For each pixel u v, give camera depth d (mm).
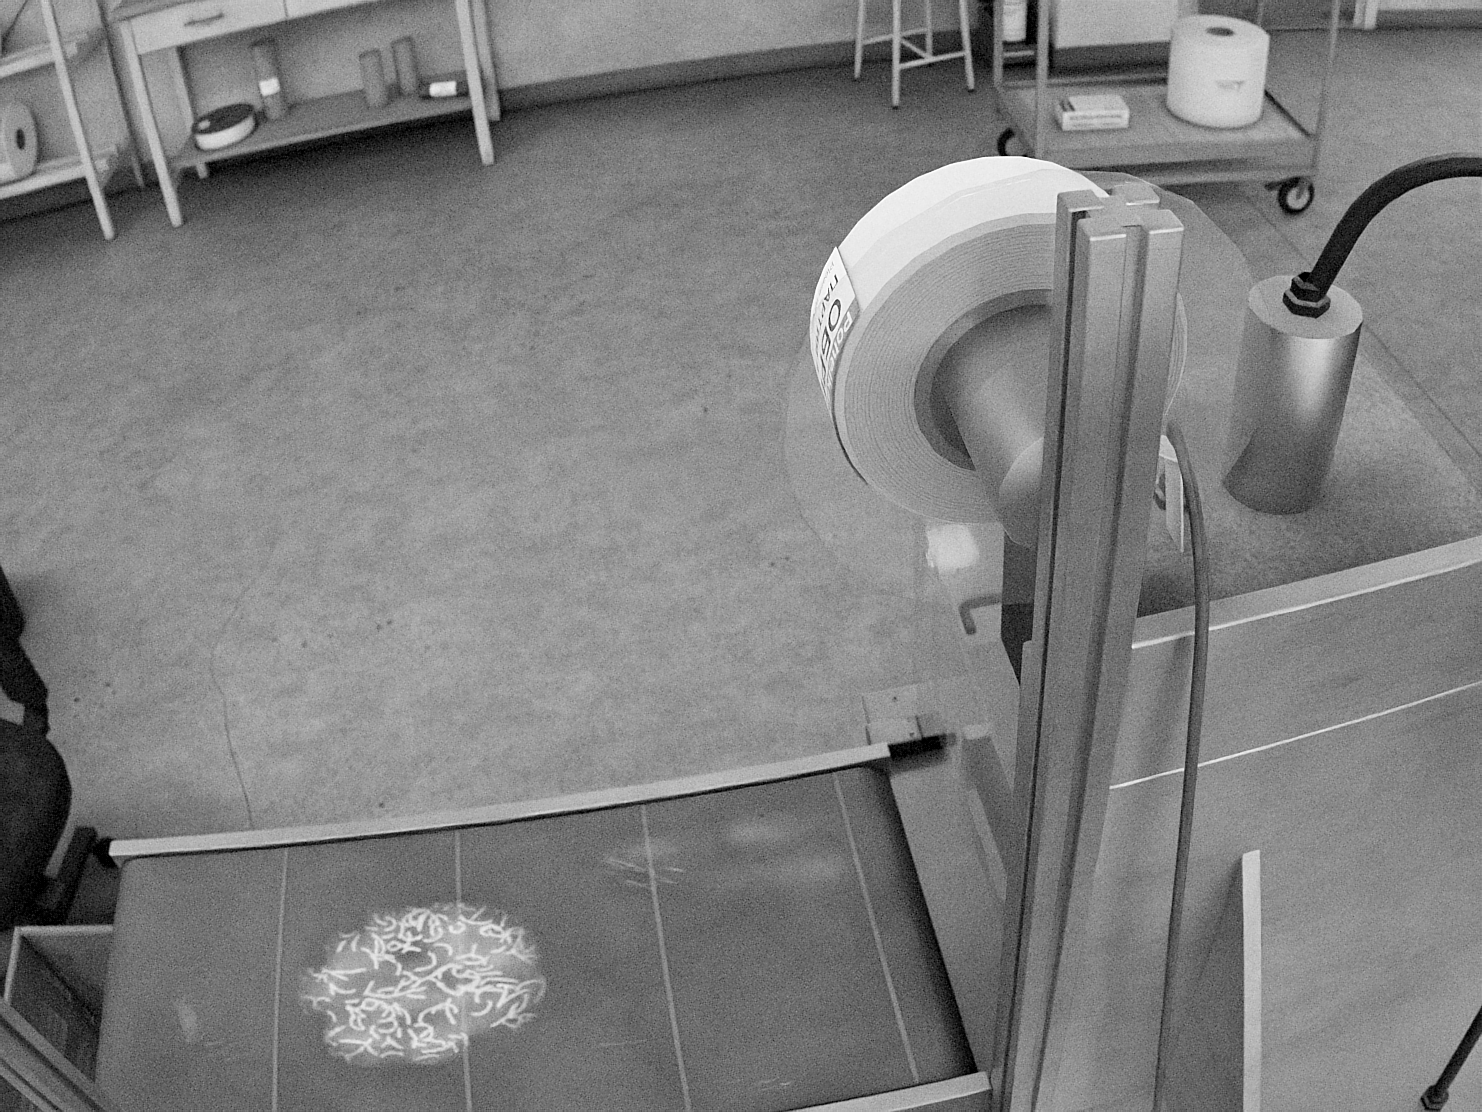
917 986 878
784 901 939
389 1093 776
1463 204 3882
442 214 3873
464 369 3165
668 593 2522
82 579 2495
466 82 4089
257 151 4321
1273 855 675
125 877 902
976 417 471
